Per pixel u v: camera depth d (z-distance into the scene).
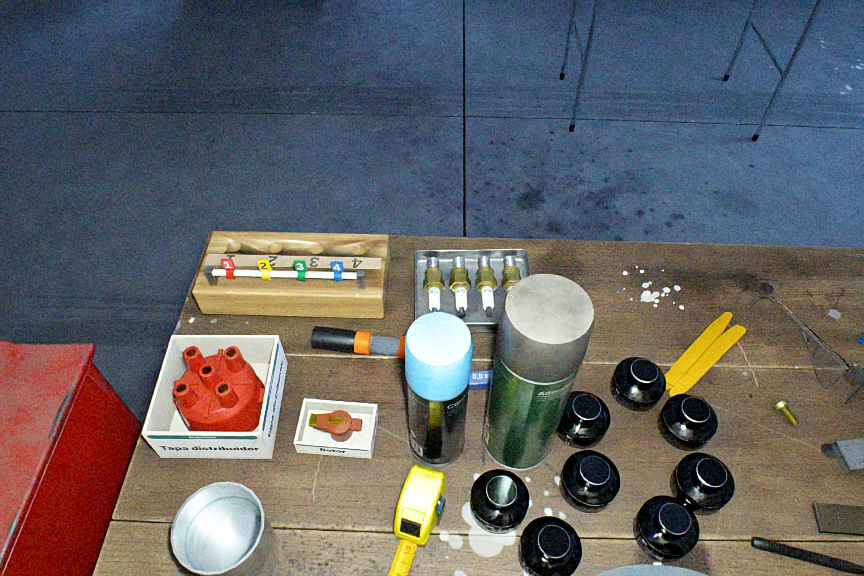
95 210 2.060
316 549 0.517
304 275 0.626
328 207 2.067
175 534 0.452
